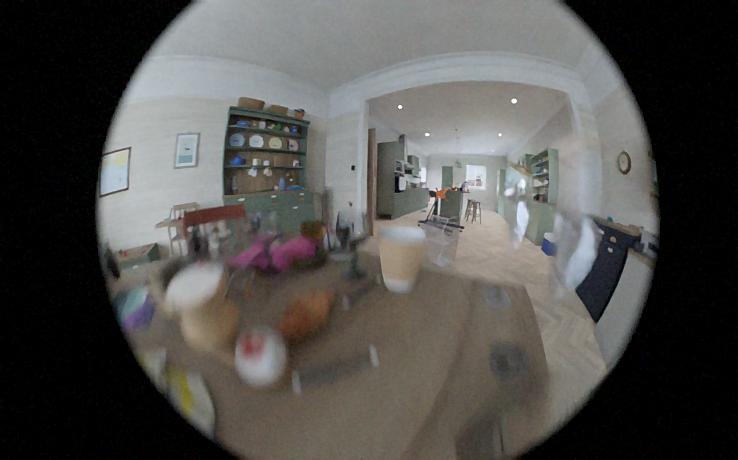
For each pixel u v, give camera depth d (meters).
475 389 0.081
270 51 1.049
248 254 0.368
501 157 6.367
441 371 0.120
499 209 5.782
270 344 0.106
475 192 7.527
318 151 2.783
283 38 0.904
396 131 5.020
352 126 2.495
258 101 1.422
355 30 1.024
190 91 0.610
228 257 0.348
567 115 1.018
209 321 0.072
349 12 0.725
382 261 0.314
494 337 0.150
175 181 0.828
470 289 0.288
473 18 0.568
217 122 1.167
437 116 3.541
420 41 1.172
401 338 0.182
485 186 7.175
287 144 2.083
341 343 0.170
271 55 1.134
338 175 2.811
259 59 1.114
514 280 1.305
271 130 1.750
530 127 2.581
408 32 1.039
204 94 0.825
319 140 2.752
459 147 6.277
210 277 0.103
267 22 0.548
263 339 0.113
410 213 5.663
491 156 6.655
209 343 0.060
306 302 0.197
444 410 0.066
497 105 2.268
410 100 2.883
